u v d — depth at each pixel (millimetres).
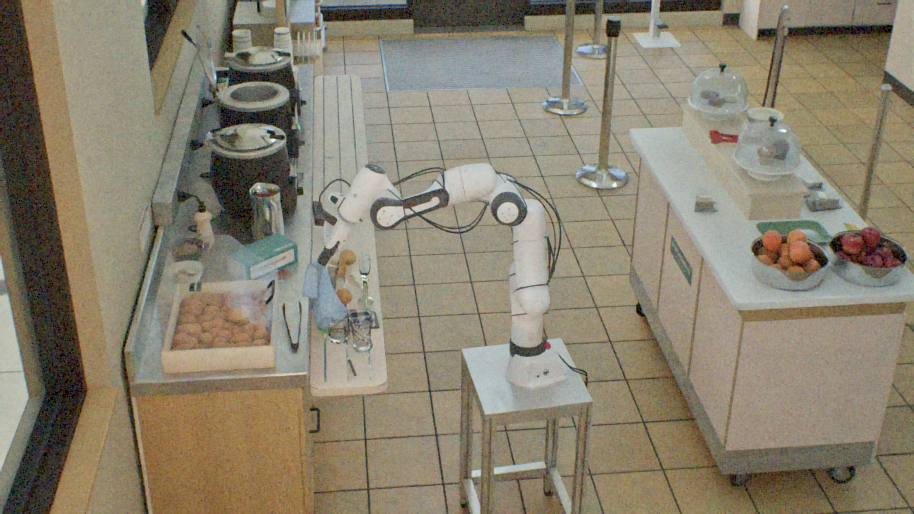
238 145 4243
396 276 5835
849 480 4387
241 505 3672
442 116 7788
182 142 4492
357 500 4318
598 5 8804
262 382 3454
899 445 4623
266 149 4253
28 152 2863
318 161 5004
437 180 3470
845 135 7511
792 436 4184
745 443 4176
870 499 4332
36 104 2829
